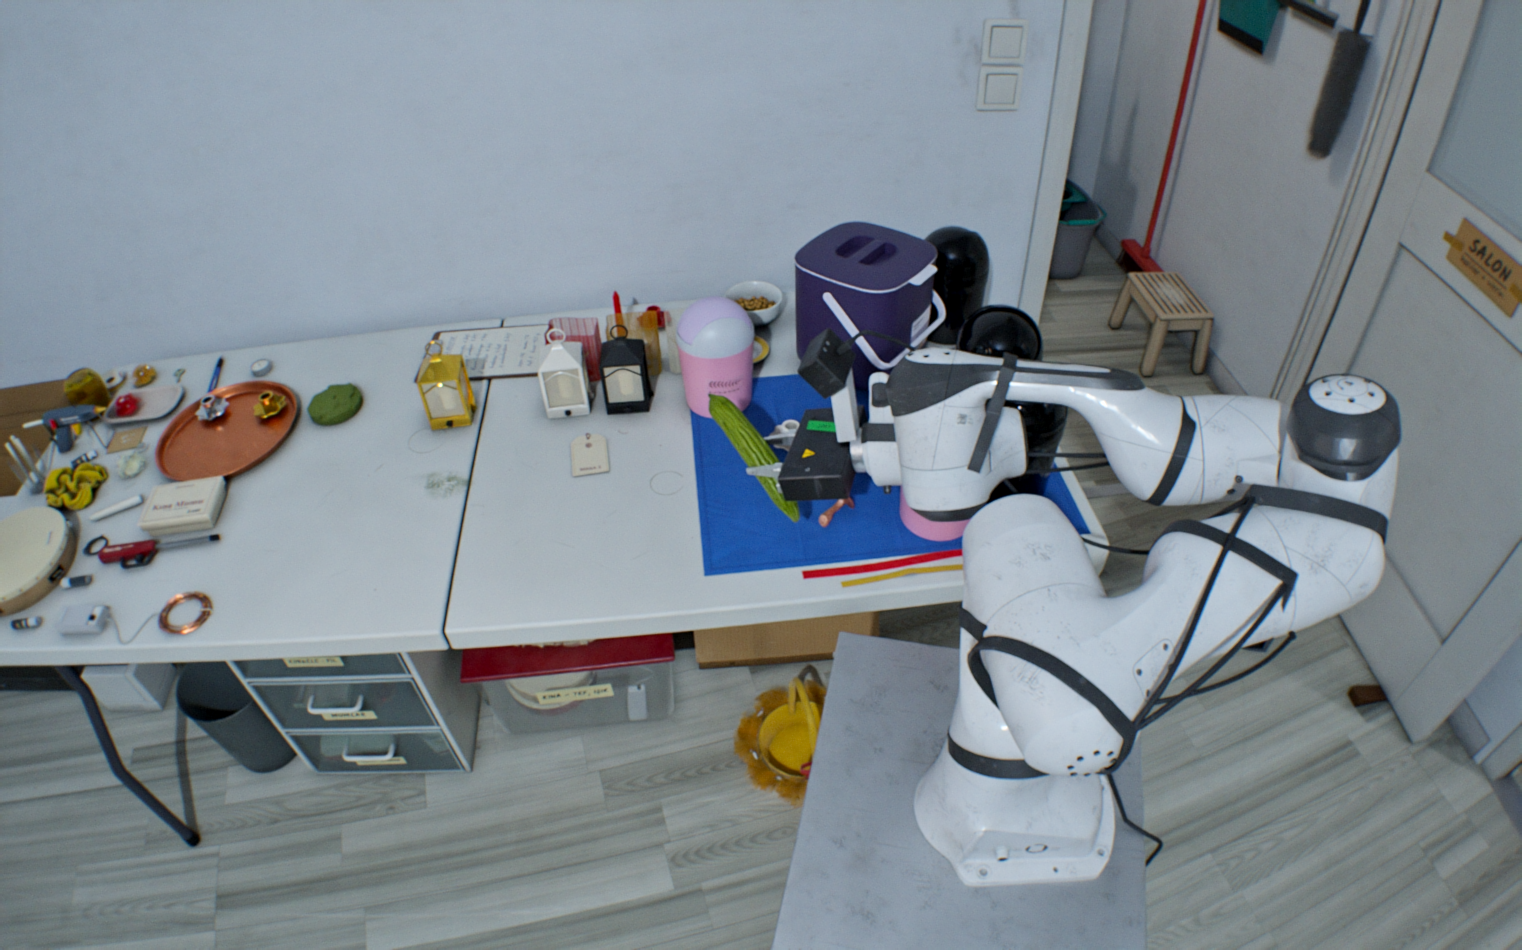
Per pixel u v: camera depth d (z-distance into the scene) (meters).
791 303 1.620
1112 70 2.990
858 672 1.048
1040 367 0.840
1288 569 0.603
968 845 0.819
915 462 0.880
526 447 1.334
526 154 1.446
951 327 1.483
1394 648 1.689
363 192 1.449
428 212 1.493
